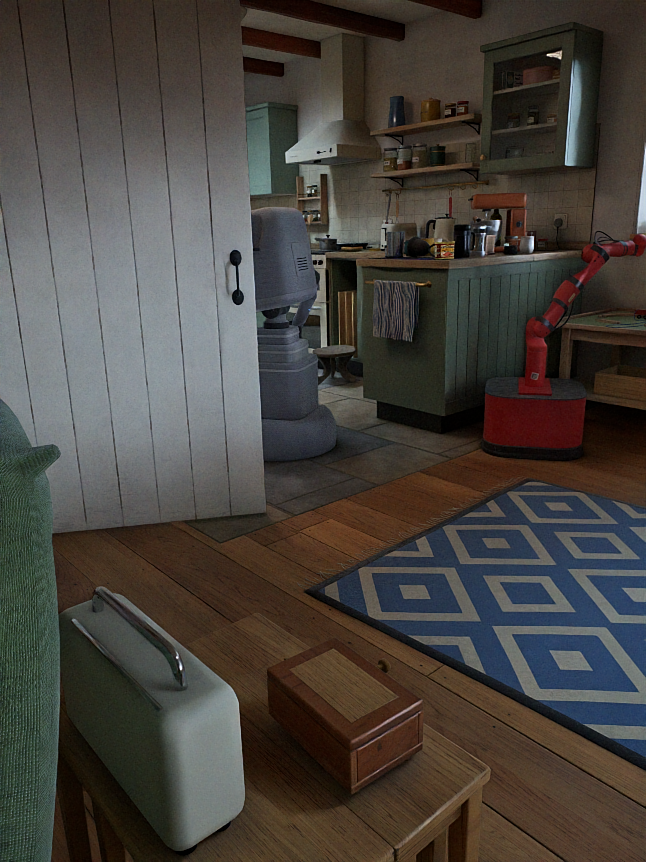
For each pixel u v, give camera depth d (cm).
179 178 227.4
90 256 228.9
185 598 207.2
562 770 138.0
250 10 441.7
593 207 405.3
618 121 385.2
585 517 254.9
